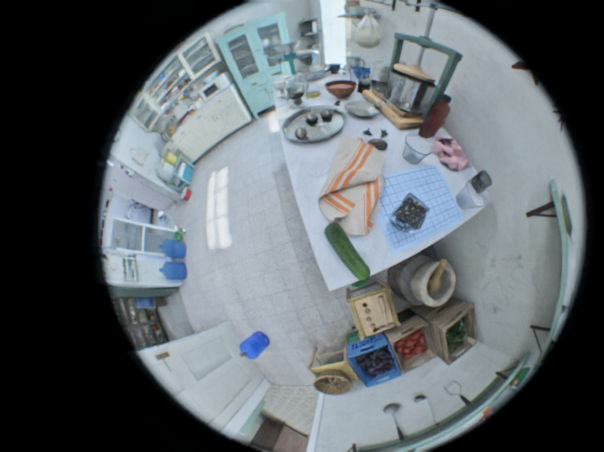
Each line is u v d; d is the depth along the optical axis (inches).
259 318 39.91
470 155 16.02
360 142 15.32
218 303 40.21
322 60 41.35
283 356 35.73
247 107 58.25
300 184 14.86
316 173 15.17
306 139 16.49
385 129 17.09
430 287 26.23
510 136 6.52
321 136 16.56
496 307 14.30
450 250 30.69
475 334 18.65
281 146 58.31
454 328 20.82
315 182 14.88
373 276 44.14
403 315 37.33
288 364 34.58
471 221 21.36
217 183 54.88
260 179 53.90
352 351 27.89
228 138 64.43
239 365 25.07
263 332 38.36
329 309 41.55
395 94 14.49
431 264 26.56
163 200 44.02
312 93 19.65
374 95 17.67
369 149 15.20
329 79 19.86
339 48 32.06
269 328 39.01
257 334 35.02
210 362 14.92
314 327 39.76
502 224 13.52
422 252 45.11
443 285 27.16
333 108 17.43
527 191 7.01
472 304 21.66
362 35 9.10
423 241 13.18
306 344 37.79
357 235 13.44
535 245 6.37
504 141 8.04
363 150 15.16
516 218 10.21
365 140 16.42
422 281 25.21
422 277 25.72
